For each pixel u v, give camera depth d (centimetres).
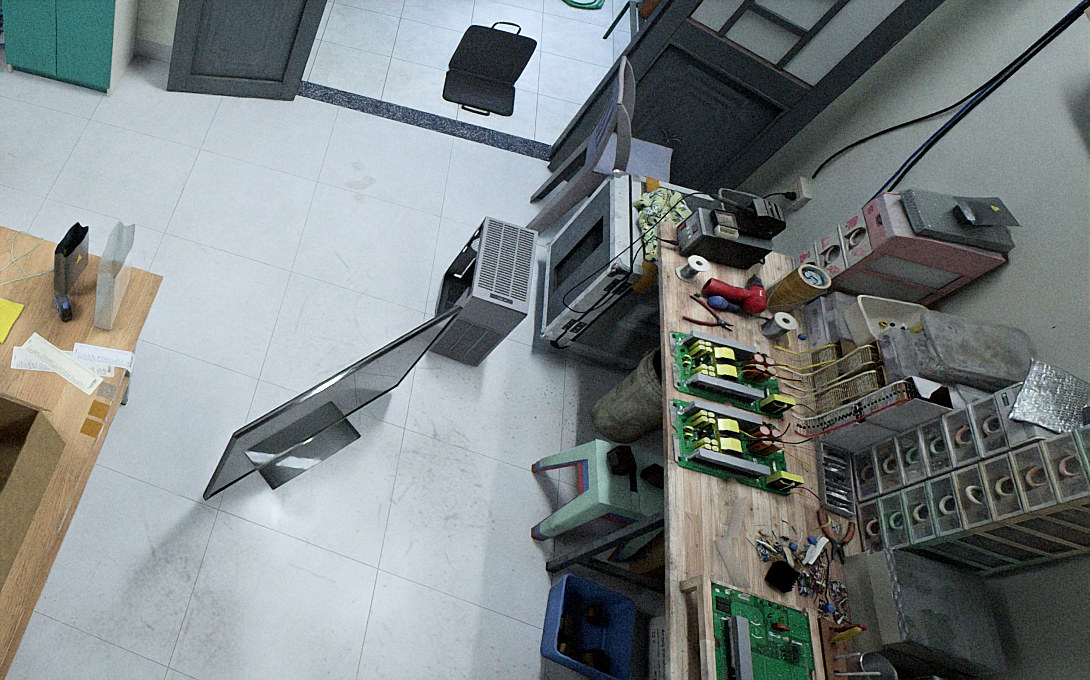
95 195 347.8
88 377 205.7
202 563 257.0
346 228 333.6
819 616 170.5
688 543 181.1
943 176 213.1
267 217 338.1
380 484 269.9
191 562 257.3
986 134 203.2
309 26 339.4
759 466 185.8
